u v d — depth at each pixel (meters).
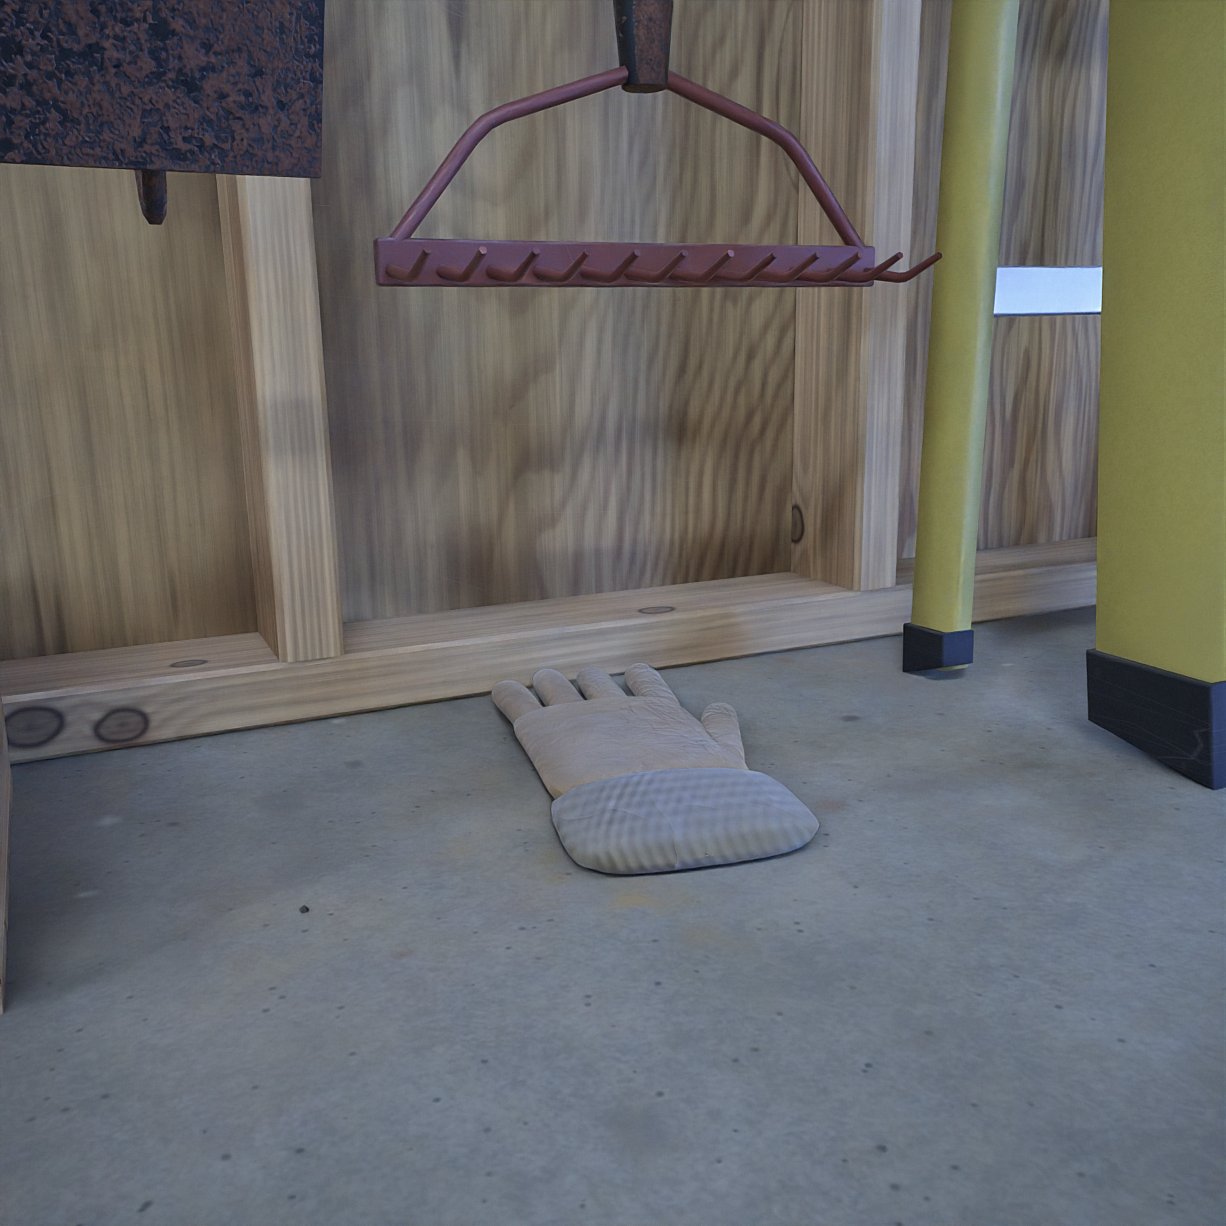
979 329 0.718
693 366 0.857
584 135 0.789
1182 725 0.586
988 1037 0.378
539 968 0.423
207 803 0.581
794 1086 0.355
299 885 0.491
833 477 0.858
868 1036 0.379
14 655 0.708
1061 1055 0.369
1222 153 0.554
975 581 0.894
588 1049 0.375
